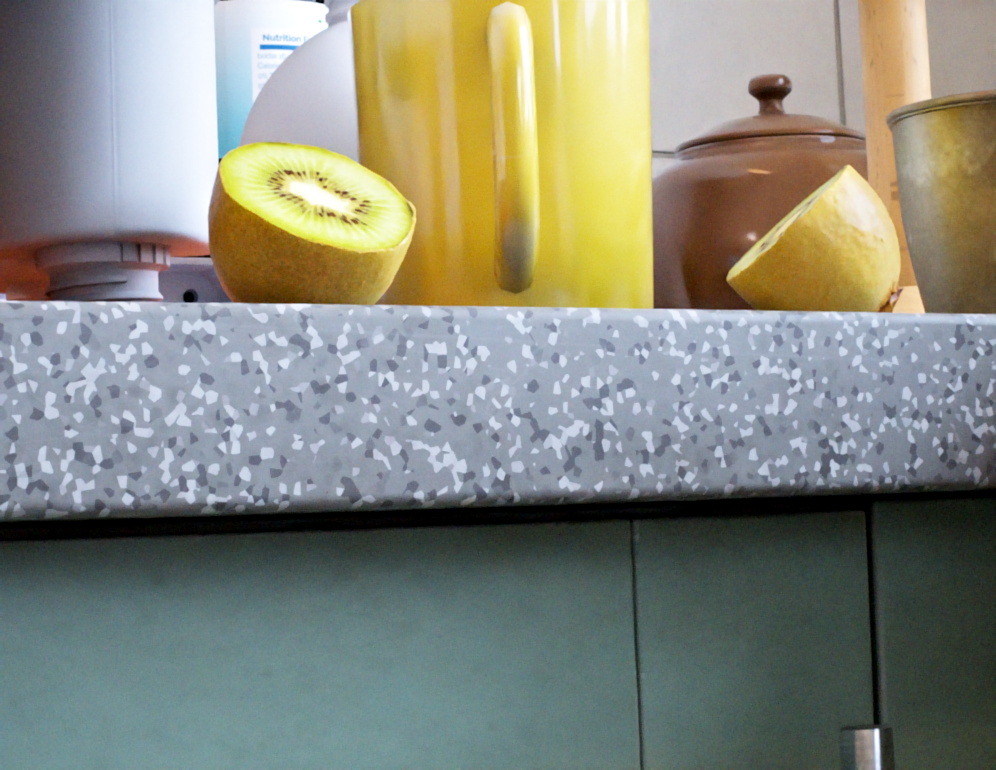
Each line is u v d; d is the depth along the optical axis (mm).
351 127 761
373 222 568
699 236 1079
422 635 558
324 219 562
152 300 596
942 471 591
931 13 1406
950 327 595
